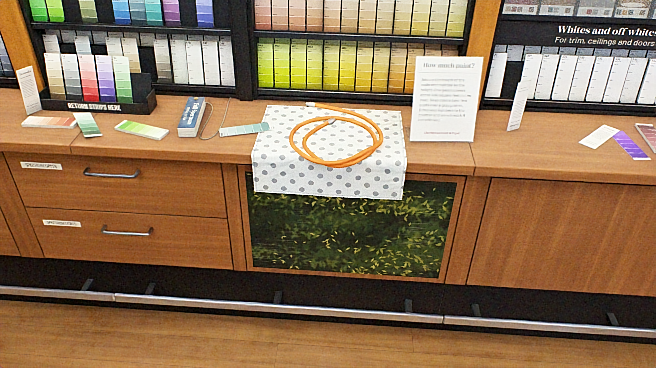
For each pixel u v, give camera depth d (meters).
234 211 1.719
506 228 1.672
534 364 1.903
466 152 1.570
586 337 1.984
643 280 1.755
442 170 1.530
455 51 1.717
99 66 1.724
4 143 1.594
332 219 1.705
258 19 1.693
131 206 1.739
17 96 1.833
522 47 1.721
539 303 1.898
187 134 1.617
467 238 1.710
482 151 1.575
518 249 1.719
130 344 1.955
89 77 1.740
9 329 2.005
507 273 1.784
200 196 1.692
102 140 1.603
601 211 1.606
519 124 1.681
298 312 1.906
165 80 1.834
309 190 1.599
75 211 1.771
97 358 1.905
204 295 2.011
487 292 1.886
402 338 1.990
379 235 1.729
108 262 1.947
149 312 2.078
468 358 1.921
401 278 1.836
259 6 1.674
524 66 1.721
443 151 1.573
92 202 1.742
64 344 1.952
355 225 1.712
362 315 1.889
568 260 1.730
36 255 1.911
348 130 1.665
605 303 1.873
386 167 1.531
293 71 1.792
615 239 1.664
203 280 1.964
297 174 1.568
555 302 1.889
